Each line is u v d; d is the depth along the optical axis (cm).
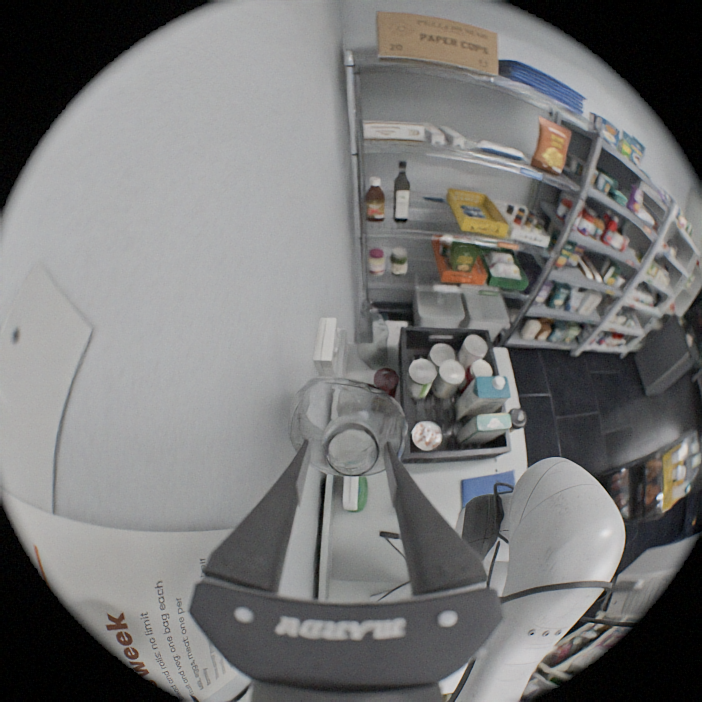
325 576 46.5
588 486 13.0
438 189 120.4
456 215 102.7
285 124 25.7
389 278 184.7
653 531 66.4
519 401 166.1
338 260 85.3
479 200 111.0
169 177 10.4
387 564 53.6
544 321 167.2
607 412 150.4
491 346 72.7
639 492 62.9
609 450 133.0
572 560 8.1
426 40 28.3
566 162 78.3
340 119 67.0
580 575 6.9
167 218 11.6
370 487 65.5
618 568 67.2
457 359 80.3
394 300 199.0
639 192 48.2
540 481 18.0
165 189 10.5
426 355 84.5
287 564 32.5
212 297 18.5
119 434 9.0
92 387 7.4
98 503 6.2
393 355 86.6
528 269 139.9
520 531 14.8
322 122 44.6
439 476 65.8
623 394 155.8
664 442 114.9
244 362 24.9
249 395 26.0
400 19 20.4
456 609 5.3
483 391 56.5
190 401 16.1
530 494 17.6
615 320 137.2
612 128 28.4
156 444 12.0
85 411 6.8
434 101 74.3
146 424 11.3
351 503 40.9
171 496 12.4
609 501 10.4
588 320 139.5
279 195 29.5
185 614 7.9
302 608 5.5
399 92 72.5
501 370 81.5
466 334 77.0
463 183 114.1
